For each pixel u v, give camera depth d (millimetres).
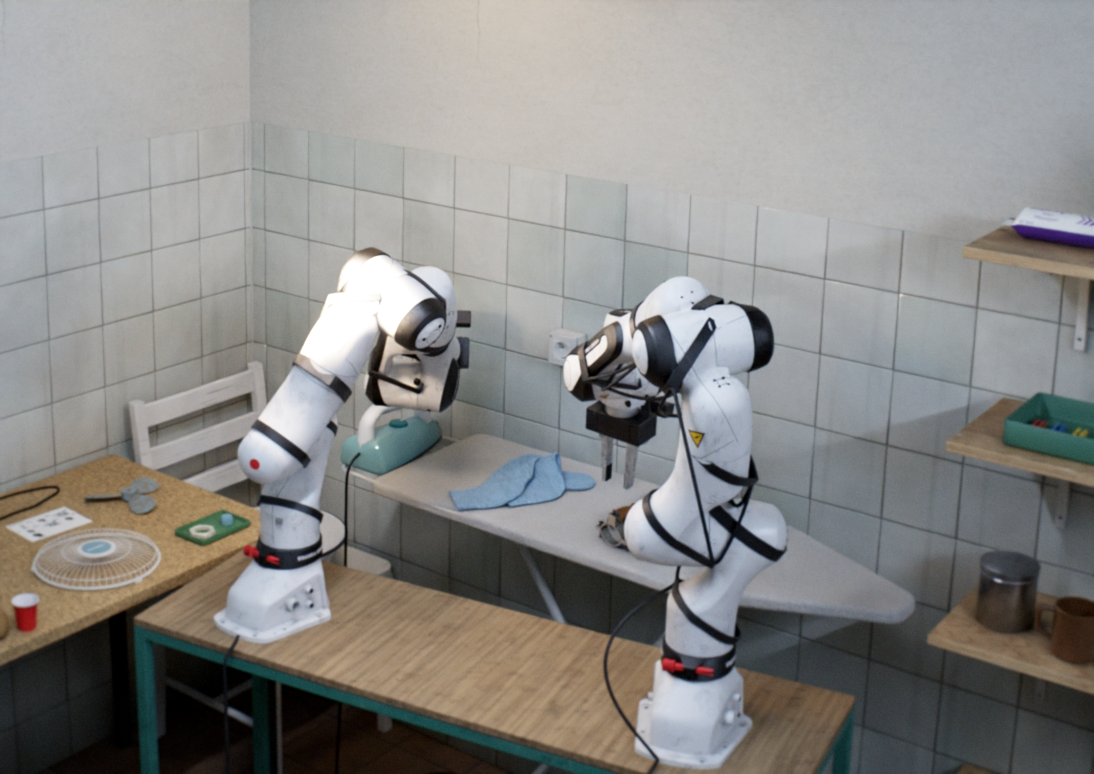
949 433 2879
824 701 2573
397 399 3078
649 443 3296
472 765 3704
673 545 2401
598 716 2519
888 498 2973
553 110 3330
